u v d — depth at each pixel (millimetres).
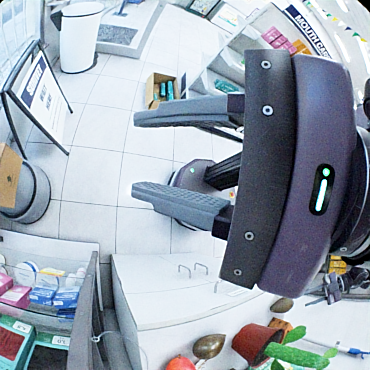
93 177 1022
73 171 960
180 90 1511
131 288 428
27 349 74
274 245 57
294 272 51
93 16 521
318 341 300
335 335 289
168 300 366
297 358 158
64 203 901
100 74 1134
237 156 864
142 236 1110
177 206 97
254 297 381
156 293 409
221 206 87
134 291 408
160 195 104
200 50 1910
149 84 1226
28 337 97
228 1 2014
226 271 71
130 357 361
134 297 366
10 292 214
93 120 1069
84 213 956
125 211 1088
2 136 587
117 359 395
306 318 569
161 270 665
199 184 1081
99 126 1086
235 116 68
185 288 459
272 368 184
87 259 804
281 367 170
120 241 1034
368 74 1112
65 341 146
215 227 81
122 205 1085
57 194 885
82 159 1000
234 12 2132
